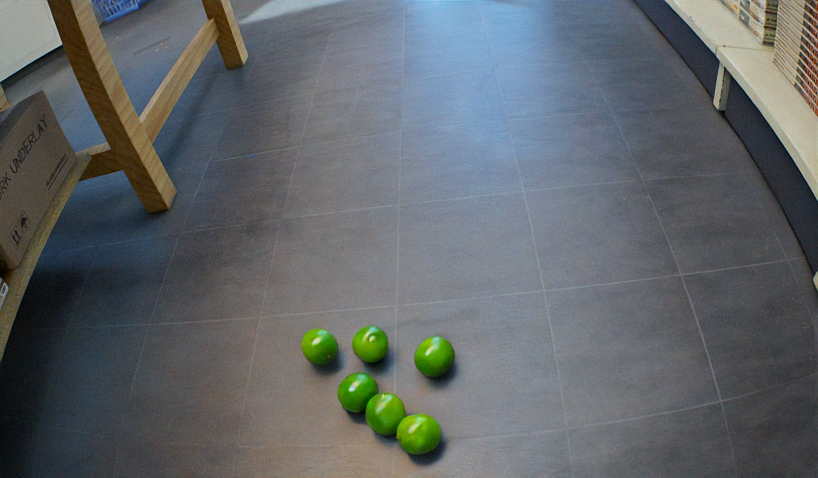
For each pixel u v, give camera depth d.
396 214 0.965
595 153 0.999
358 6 1.657
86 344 0.866
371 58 1.380
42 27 2.010
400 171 1.043
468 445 0.665
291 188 1.060
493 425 0.679
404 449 0.645
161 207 1.077
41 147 0.817
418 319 0.808
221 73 1.490
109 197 1.166
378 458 0.670
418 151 1.076
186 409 0.754
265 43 1.578
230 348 0.820
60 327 0.905
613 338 0.734
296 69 1.409
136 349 0.844
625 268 0.811
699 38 1.055
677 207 0.878
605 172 0.961
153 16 2.138
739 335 0.694
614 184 0.937
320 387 0.753
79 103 1.638
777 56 0.830
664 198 0.896
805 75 0.734
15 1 1.840
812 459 0.527
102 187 1.204
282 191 1.059
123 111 0.911
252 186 1.086
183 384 0.785
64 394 0.794
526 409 0.686
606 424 0.651
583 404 0.676
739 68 0.846
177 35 1.836
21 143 0.751
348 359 0.779
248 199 1.060
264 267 0.927
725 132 0.996
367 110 1.207
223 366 0.799
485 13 1.483
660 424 0.635
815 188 0.639
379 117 1.180
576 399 0.683
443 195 0.980
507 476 0.629
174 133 1.301
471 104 1.163
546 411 0.679
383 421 0.657
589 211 0.902
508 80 1.211
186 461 0.694
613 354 0.717
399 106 1.198
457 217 0.937
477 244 0.890
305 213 1.004
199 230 1.022
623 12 1.411
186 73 1.211
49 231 0.815
